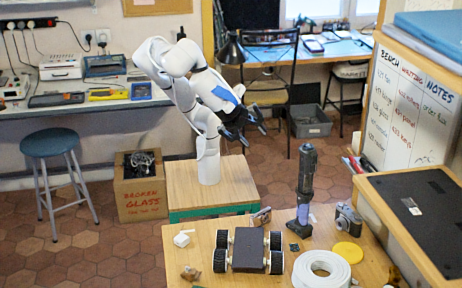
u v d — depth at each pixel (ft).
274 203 10.138
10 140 10.102
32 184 10.674
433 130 3.889
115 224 9.570
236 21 11.944
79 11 9.099
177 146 10.972
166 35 9.655
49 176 10.660
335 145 12.323
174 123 10.667
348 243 5.097
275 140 12.592
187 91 5.328
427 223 3.127
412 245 2.951
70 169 9.544
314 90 13.699
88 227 9.495
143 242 9.084
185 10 9.448
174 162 6.881
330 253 4.743
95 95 7.951
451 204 3.306
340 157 11.789
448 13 2.936
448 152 3.703
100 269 8.462
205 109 5.929
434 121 3.861
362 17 12.869
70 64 8.624
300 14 12.326
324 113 13.005
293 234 5.283
